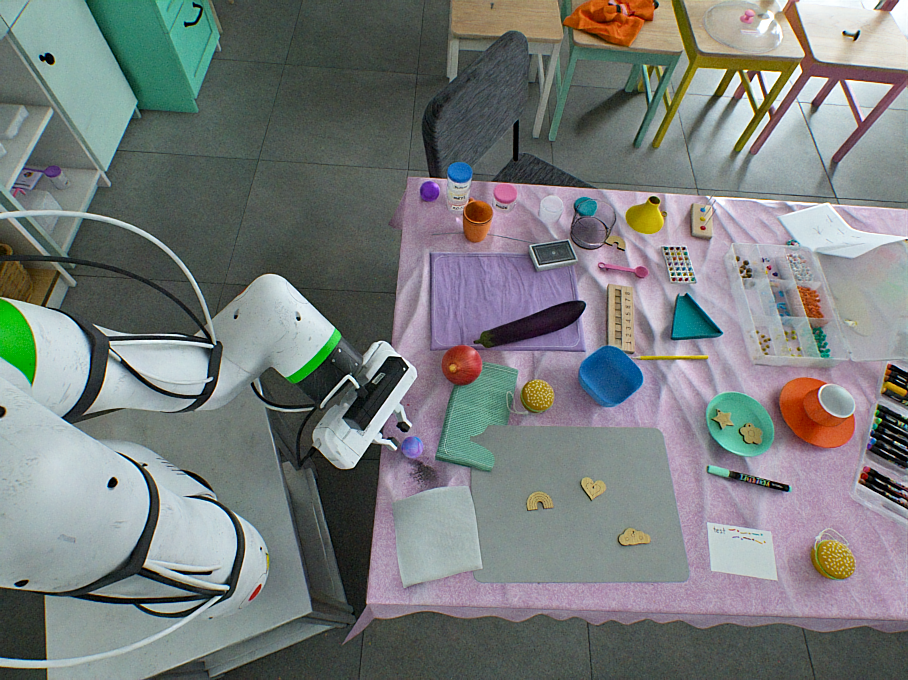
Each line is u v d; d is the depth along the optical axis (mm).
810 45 2057
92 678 798
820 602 850
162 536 454
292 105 2379
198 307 1879
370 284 1968
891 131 2553
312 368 781
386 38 2640
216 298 1900
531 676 1426
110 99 2045
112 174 2132
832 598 853
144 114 2296
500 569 839
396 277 1989
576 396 988
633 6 2059
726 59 2041
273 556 891
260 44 2559
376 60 2558
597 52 2022
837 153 2407
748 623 972
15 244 1685
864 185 2371
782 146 2456
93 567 383
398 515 868
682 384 1013
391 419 945
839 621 908
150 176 2140
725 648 1486
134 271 1930
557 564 848
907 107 2645
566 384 998
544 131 2403
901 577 875
